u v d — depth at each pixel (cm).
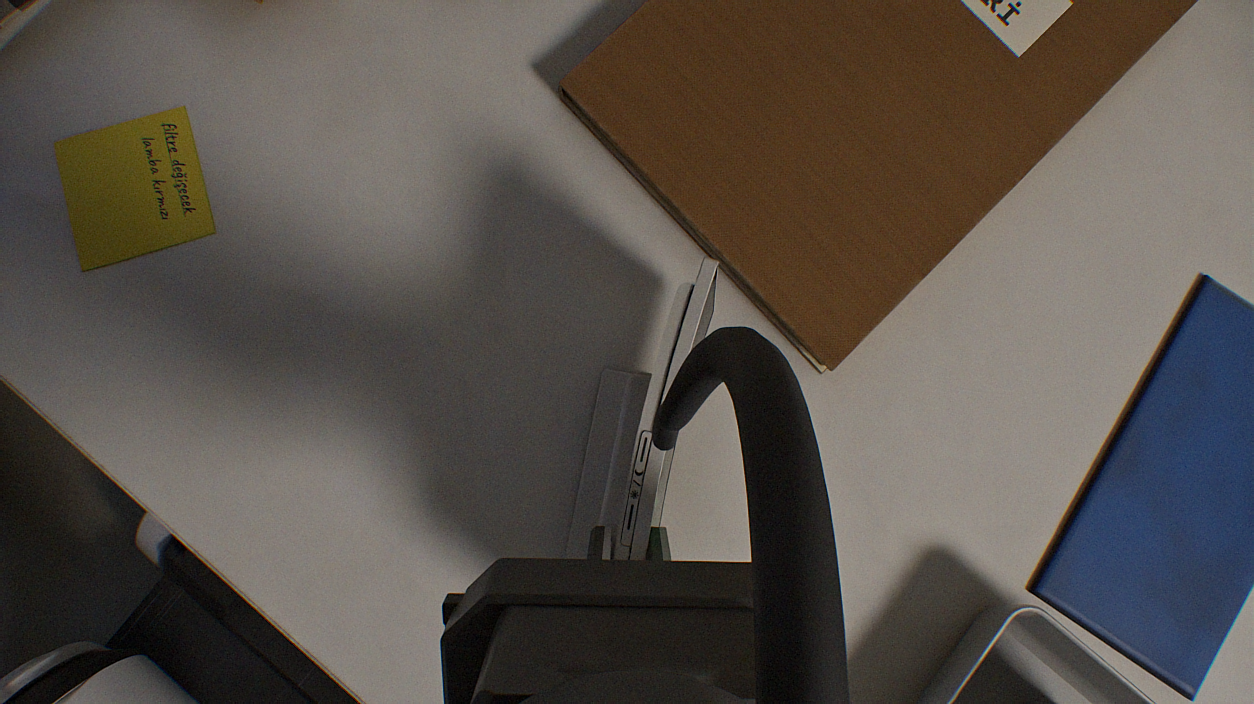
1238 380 38.5
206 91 39.2
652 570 22.6
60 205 38.3
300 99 39.2
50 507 109.8
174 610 92.2
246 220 38.5
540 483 37.4
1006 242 39.2
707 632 19.9
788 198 37.4
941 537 37.5
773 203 37.3
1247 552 37.4
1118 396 38.5
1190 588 37.3
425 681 36.2
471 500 37.2
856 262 37.1
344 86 39.4
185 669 91.5
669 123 37.7
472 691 21.9
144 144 38.8
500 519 37.1
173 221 38.4
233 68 39.3
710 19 38.3
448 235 38.6
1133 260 39.3
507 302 38.3
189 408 37.4
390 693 36.1
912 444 38.0
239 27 39.6
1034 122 38.1
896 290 37.0
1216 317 38.8
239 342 37.8
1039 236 39.3
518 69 39.7
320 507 37.0
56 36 39.3
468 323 38.2
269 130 39.0
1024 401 38.4
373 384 37.7
